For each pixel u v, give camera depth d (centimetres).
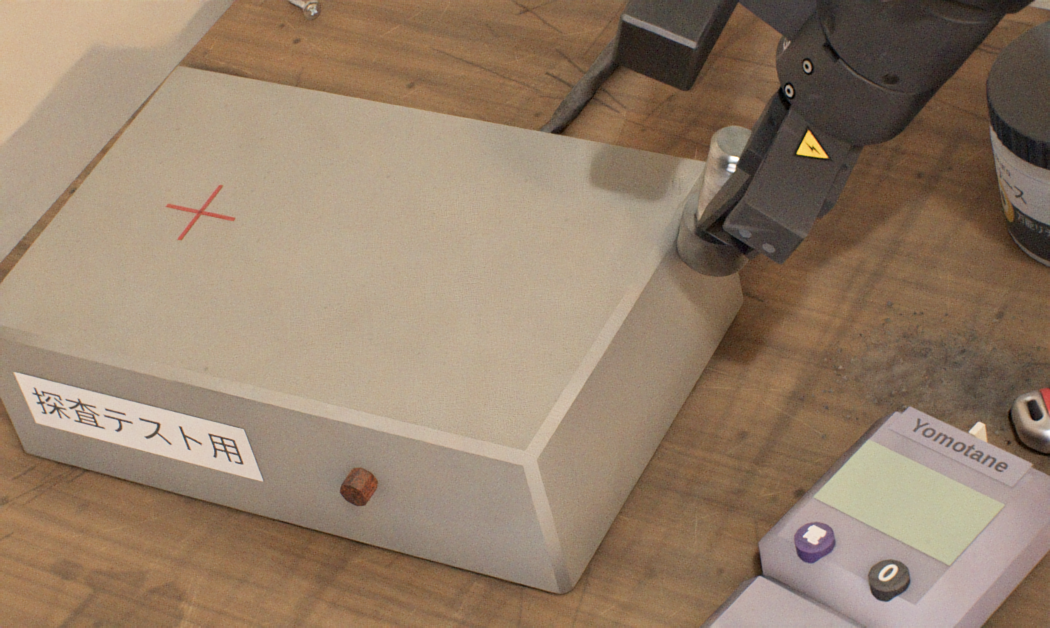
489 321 119.9
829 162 106.6
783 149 106.2
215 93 134.4
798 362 126.7
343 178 128.2
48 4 146.2
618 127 140.4
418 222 125.1
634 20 102.0
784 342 127.8
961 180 133.0
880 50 102.7
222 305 123.8
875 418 123.5
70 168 150.6
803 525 113.9
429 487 118.4
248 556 124.9
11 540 128.4
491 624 119.5
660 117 140.3
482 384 117.3
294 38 150.5
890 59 102.9
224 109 133.4
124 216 129.4
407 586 121.9
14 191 147.2
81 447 129.0
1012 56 126.6
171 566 125.4
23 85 146.0
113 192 130.7
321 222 126.4
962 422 122.1
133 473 128.5
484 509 117.6
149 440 125.8
